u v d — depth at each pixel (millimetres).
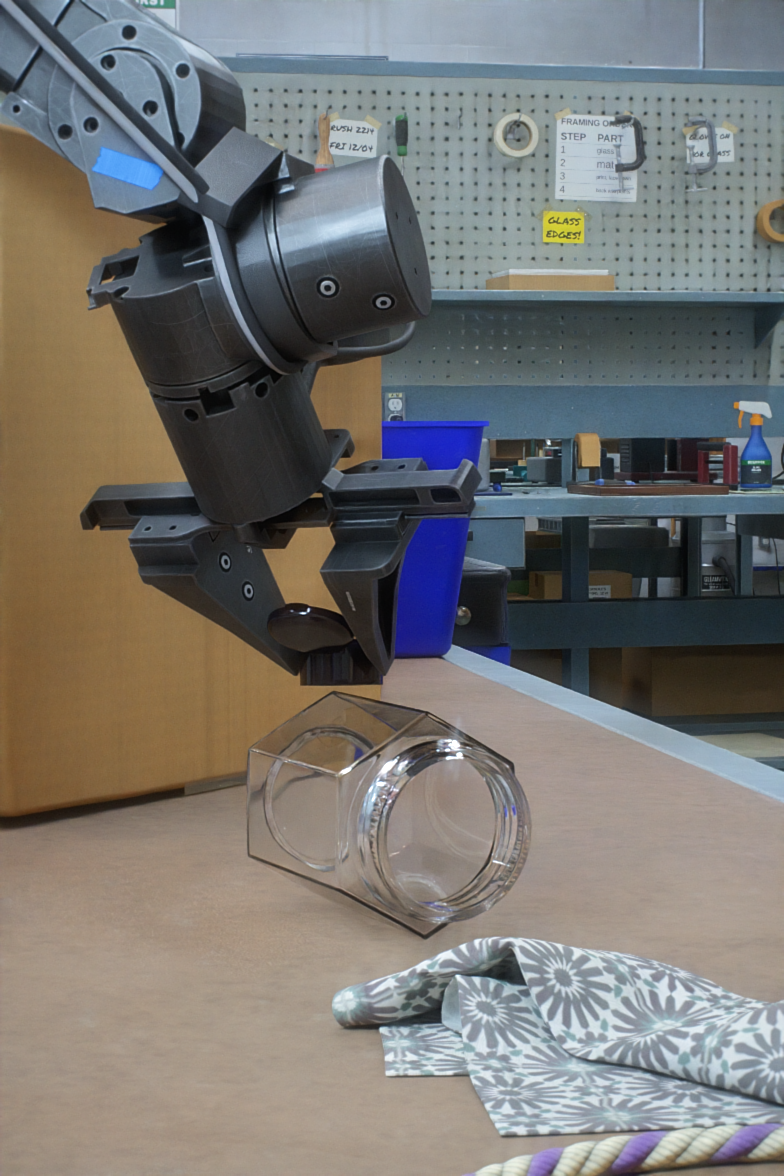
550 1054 673
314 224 877
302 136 6279
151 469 1134
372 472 963
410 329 995
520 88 6289
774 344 6472
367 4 12578
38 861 993
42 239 1068
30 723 1073
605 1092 639
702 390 6438
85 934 849
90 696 1105
